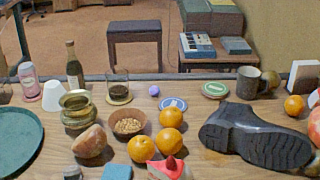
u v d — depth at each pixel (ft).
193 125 2.594
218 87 3.026
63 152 2.327
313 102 2.648
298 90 2.900
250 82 2.753
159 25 8.682
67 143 2.424
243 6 6.366
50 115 2.781
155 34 8.573
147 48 11.221
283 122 2.554
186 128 2.562
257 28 5.503
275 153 1.967
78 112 2.396
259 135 1.991
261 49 5.343
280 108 2.750
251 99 2.884
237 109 2.393
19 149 2.326
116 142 2.431
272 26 4.676
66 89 3.201
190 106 2.849
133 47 11.351
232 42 5.676
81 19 14.941
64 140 2.458
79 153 2.120
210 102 2.896
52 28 13.990
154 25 8.694
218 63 5.393
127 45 11.547
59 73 9.715
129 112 2.666
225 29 6.185
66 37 12.706
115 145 2.399
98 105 2.912
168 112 2.439
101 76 3.353
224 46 5.711
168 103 2.872
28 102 2.981
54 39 12.594
